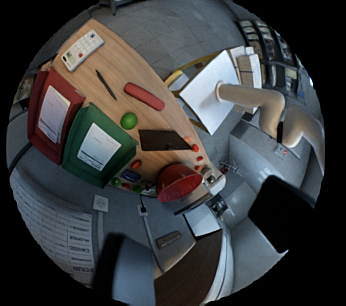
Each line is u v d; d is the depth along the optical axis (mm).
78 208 148
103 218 233
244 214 1642
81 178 253
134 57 150
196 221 834
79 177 245
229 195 2537
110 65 139
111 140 282
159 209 603
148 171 456
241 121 1738
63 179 175
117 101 220
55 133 142
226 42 448
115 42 90
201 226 796
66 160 213
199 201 500
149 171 459
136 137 322
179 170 384
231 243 786
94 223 178
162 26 293
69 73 78
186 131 390
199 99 309
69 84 100
